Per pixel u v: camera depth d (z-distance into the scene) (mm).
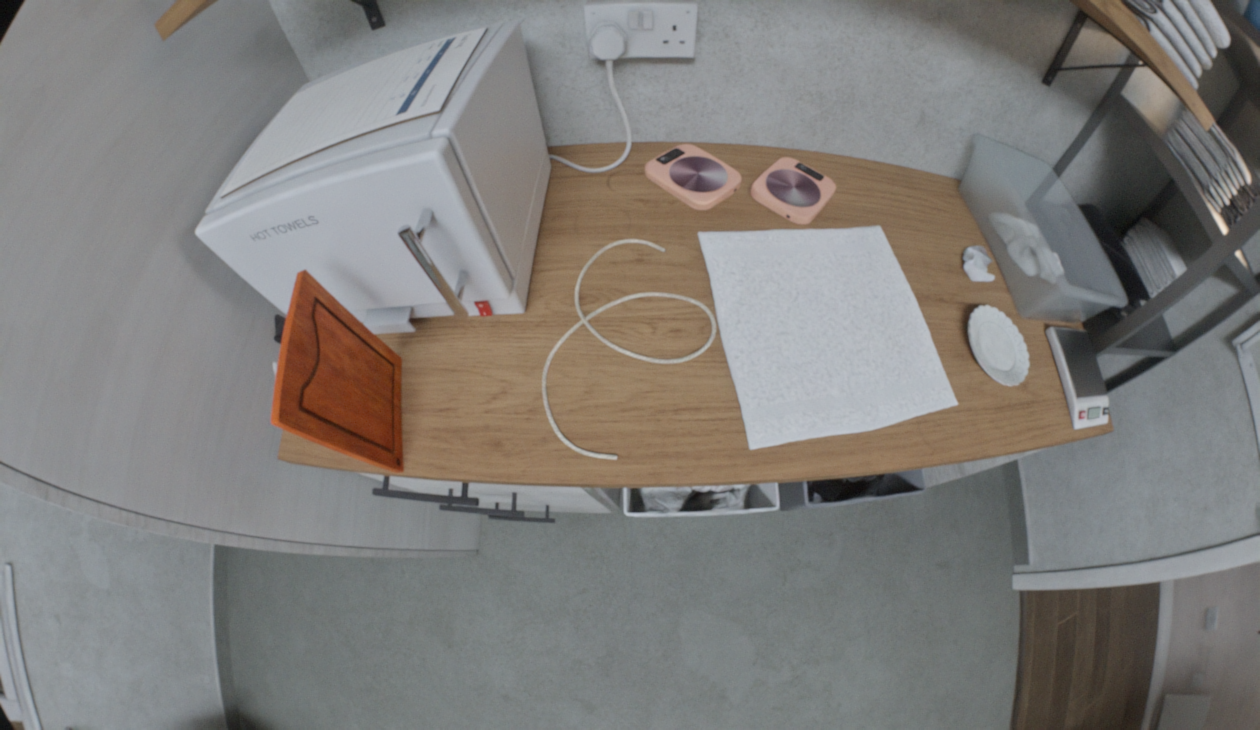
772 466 424
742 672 1045
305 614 1066
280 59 334
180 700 521
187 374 292
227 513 336
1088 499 785
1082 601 959
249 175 266
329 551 540
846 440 433
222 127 279
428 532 904
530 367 474
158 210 216
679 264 528
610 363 474
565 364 474
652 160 591
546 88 531
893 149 603
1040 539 982
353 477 640
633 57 488
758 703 997
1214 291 295
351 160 255
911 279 522
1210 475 301
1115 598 912
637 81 528
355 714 922
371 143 260
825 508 1246
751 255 529
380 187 266
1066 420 426
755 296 503
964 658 975
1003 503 1199
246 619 1013
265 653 965
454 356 481
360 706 940
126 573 529
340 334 347
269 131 303
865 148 613
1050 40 283
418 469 426
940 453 421
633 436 440
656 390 460
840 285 511
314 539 507
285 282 361
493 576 1175
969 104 468
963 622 1035
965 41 362
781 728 952
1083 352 446
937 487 1249
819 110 554
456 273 383
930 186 613
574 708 1003
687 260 531
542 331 492
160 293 242
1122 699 618
